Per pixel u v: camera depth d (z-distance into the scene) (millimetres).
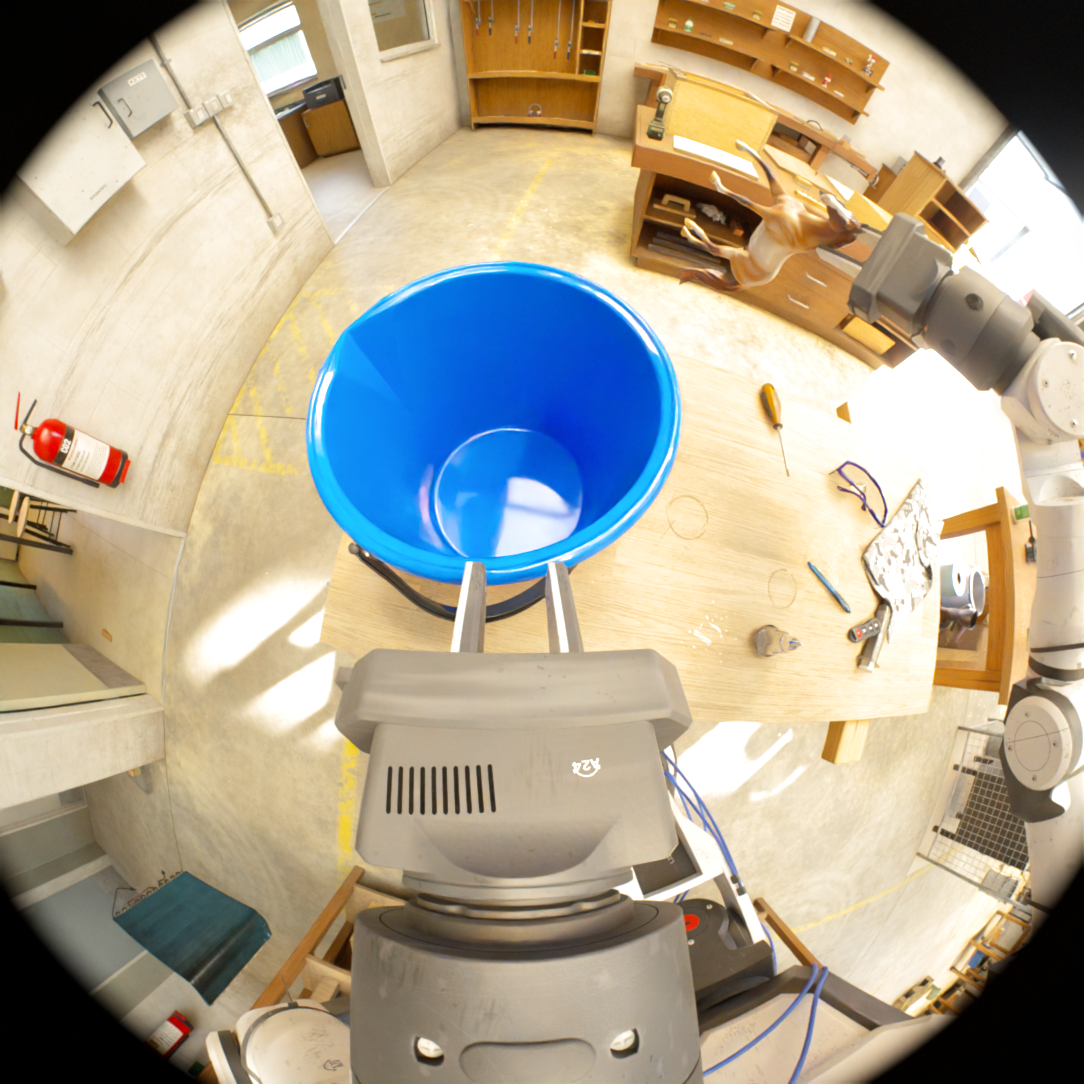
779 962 741
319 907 851
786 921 826
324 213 1636
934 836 826
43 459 362
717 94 525
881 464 504
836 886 850
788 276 1135
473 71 1326
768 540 468
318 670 1084
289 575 1146
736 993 117
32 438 308
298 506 1197
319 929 543
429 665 96
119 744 687
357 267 1465
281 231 1094
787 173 806
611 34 867
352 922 771
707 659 436
